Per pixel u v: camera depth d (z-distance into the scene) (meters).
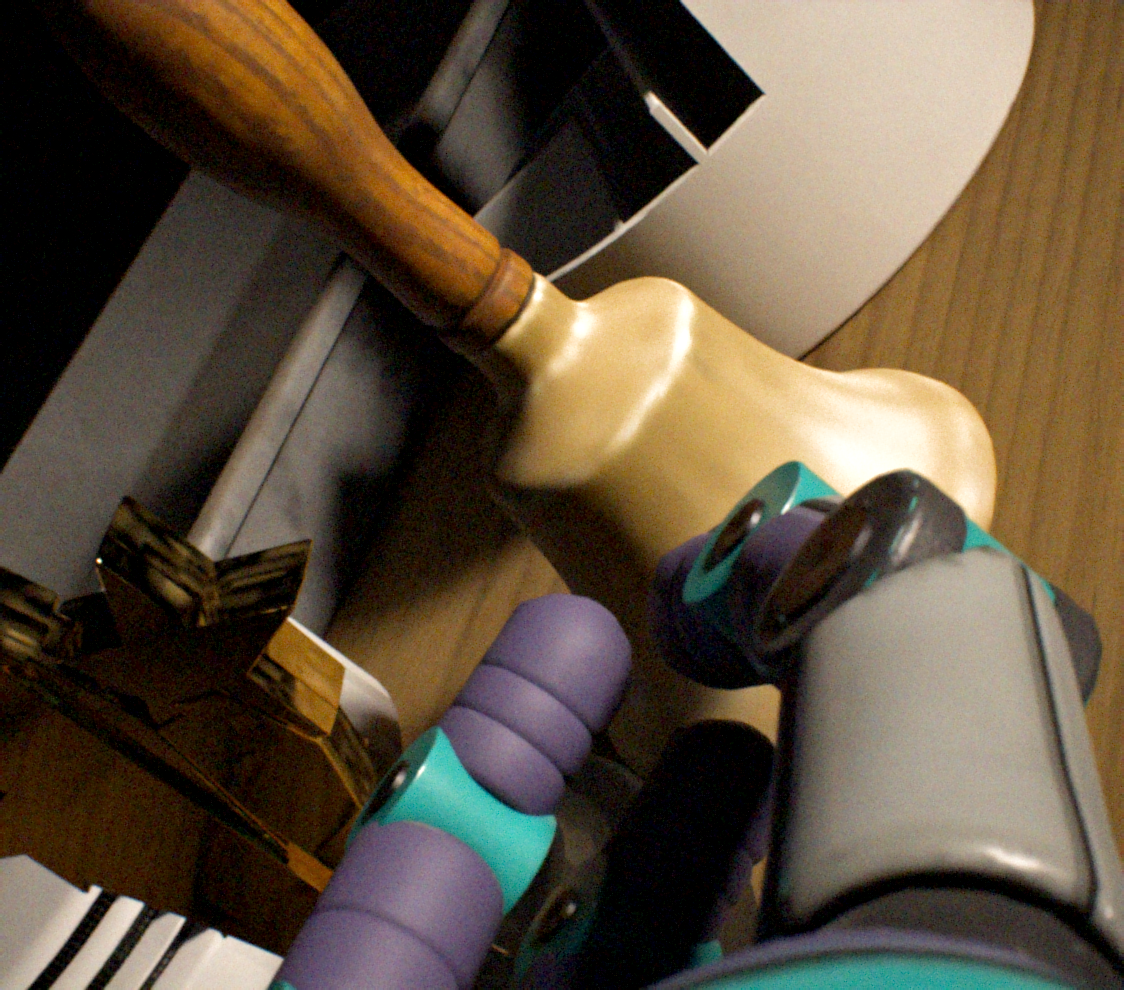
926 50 0.306
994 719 0.088
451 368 0.454
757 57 0.291
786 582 0.115
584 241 0.375
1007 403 0.266
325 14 0.915
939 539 0.106
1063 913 0.077
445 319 0.241
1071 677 0.100
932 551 0.105
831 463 0.250
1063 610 0.109
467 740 0.145
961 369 0.281
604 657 0.149
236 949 0.282
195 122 0.217
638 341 0.244
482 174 0.476
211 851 0.217
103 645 0.197
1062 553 0.236
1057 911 0.077
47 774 0.209
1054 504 0.244
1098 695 0.216
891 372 0.281
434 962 0.132
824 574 0.109
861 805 0.082
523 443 0.249
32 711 0.201
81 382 0.601
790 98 0.295
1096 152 0.291
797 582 0.113
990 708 0.089
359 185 0.228
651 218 0.302
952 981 0.060
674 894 0.147
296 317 0.579
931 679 0.091
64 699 0.201
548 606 0.151
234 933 0.230
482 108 0.481
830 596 0.107
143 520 0.194
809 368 0.267
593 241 0.375
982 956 0.063
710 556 0.143
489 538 0.373
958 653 0.093
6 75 0.878
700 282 0.310
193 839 0.216
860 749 0.087
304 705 0.202
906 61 0.304
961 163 0.312
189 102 0.215
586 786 0.248
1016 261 0.288
